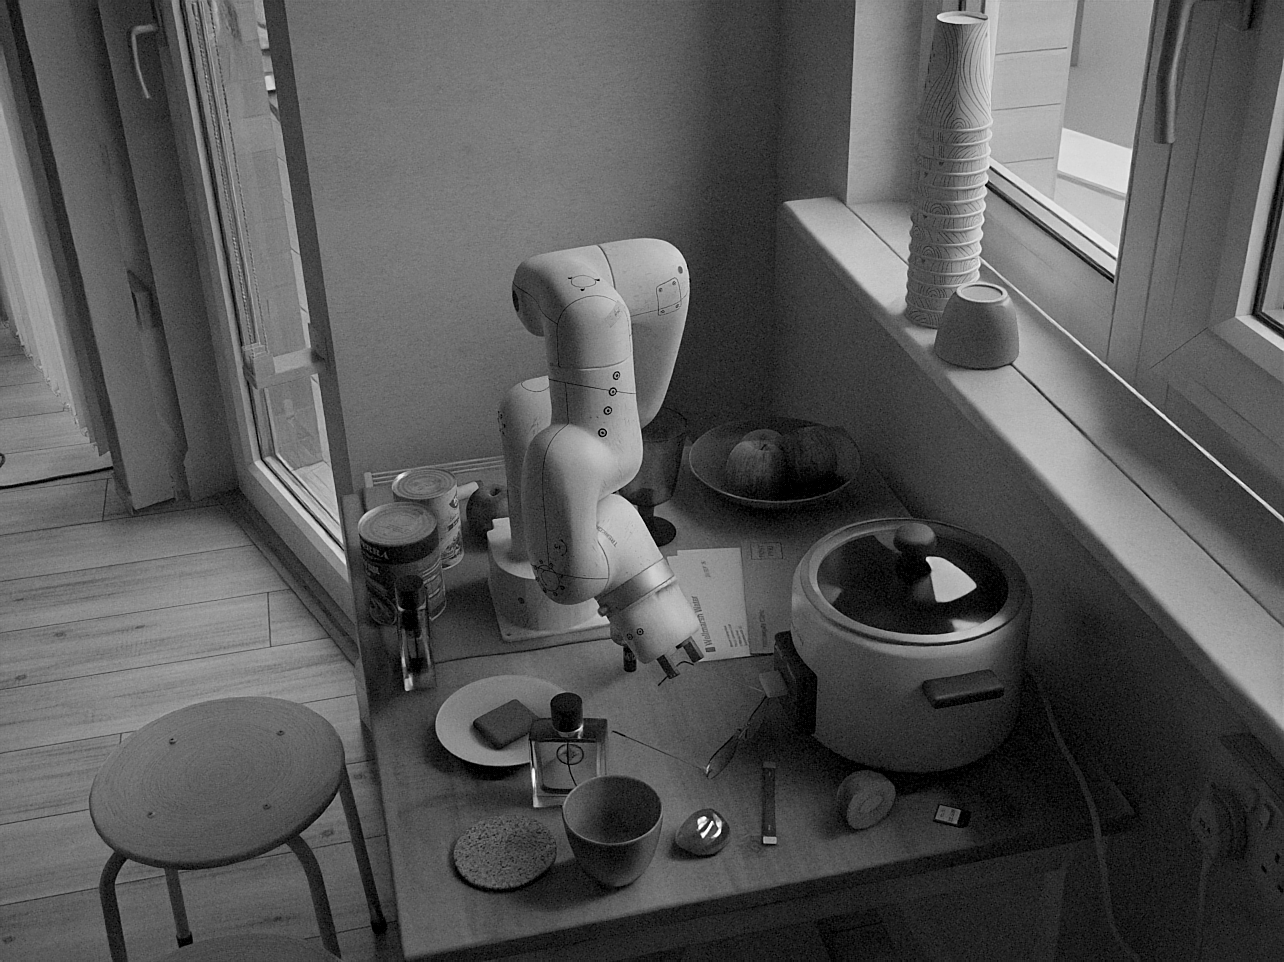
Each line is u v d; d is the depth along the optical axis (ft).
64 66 9.410
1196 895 4.608
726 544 6.059
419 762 4.978
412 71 6.977
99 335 10.235
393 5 6.814
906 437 6.420
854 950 7.373
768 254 7.860
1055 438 4.856
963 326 5.256
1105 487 4.588
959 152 5.248
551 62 7.107
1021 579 4.786
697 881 4.488
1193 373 4.644
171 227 10.262
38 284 11.922
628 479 4.660
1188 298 4.613
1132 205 4.967
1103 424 4.927
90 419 11.730
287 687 9.269
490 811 4.769
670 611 4.744
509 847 4.602
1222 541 4.316
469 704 5.158
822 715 4.815
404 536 5.481
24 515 11.104
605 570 4.644
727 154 7.537
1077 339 5.457
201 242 10.054
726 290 7.905
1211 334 4.520
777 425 6.641
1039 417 4.980
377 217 7.275
